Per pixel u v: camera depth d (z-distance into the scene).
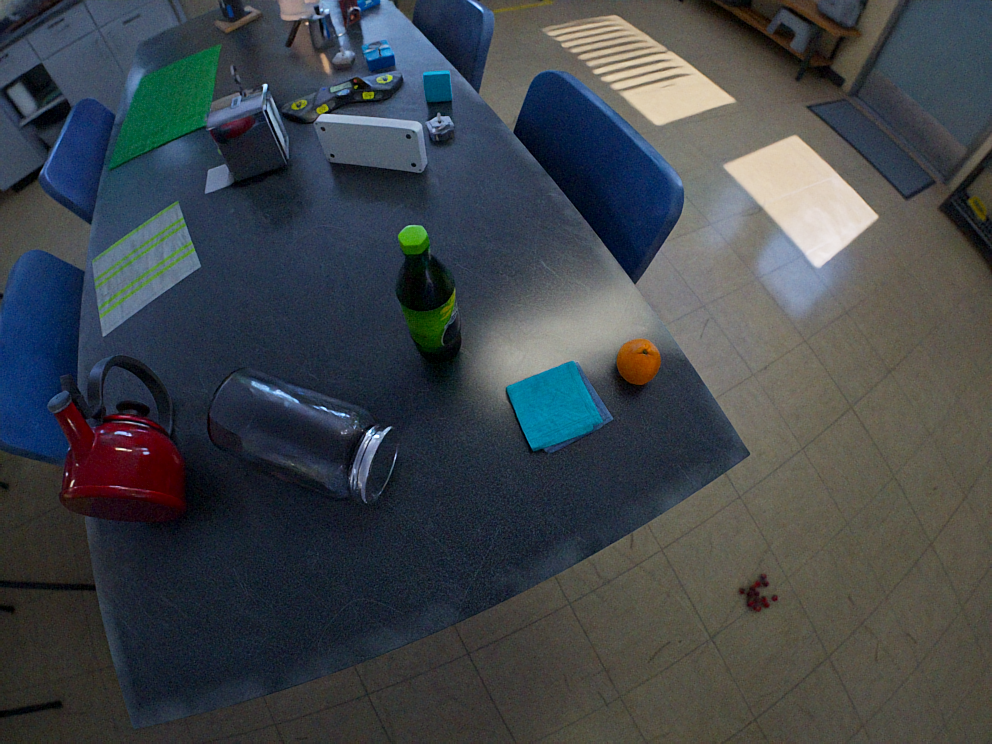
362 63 0.948
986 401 1.326
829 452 1.260
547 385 0.564
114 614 0.414
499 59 2.251
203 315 0.621
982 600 0.970
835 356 1.422
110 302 0.634
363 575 0.466
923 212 1.832
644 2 2.772
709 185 1.798
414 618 0.446
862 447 1.263
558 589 1.102
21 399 0.524
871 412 1.320
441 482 0.518
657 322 0.619
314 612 0.443
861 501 1.180
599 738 0.913
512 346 0.600
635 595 1.091
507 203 0.719
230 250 0.679
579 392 0.562
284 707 0.926
